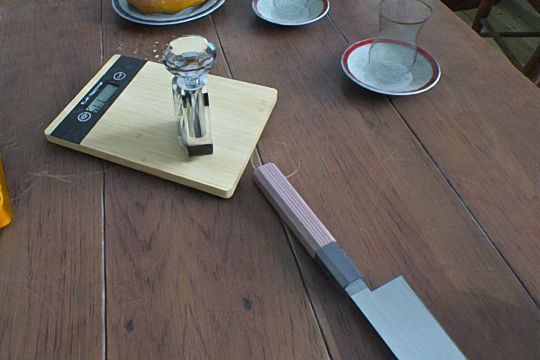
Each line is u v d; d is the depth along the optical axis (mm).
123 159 479
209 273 395
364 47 583
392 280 364
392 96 534
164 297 383
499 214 411
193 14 673
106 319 375
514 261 378
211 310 372
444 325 347
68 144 509
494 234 397
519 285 364
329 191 445
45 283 402
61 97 589
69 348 360
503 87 528
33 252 426
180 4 664
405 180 447
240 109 515
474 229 402
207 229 427
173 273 398
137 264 407
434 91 534
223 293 381
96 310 380
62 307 385
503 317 347
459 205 421
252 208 439
